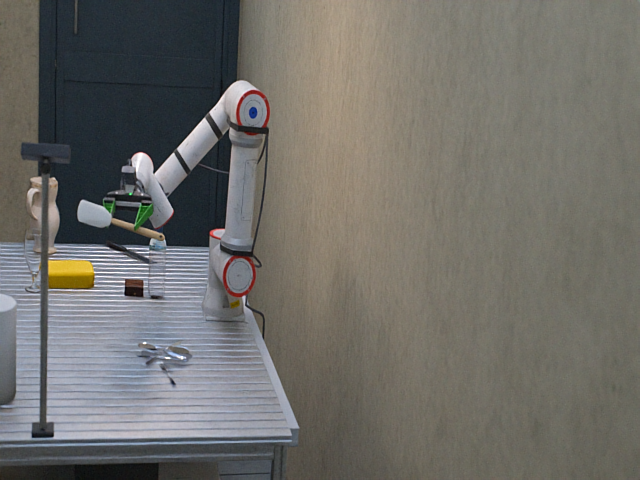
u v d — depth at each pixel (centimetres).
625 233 197.7
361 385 360.9
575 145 216.7
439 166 291.4
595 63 209.1
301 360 445.4
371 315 350.7
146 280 410.8
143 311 382.4
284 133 481.5
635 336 194.0
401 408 320.4
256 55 547.7
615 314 200.8
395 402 325.9
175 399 320.3
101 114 583.2
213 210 607.7
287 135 475.4
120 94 583.5
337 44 395.1
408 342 314.8
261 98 354.7
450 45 284.4
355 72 371.7
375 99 348.7
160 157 595.2
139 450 298.3
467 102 272.5
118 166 590.9
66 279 394.4
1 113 570.4
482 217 262.4
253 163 360.4
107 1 572.4
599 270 206.8
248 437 303.8
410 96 315.2
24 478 398.5
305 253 440.4
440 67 291.4
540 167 231.9
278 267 491.0
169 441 299.0
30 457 292.9
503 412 249.3
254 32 553.6
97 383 325.5
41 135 576.5
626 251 197.3
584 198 212.8
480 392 262.5
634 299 194.4
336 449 390.9
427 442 298.4
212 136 368.8
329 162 404.5
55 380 324.5
